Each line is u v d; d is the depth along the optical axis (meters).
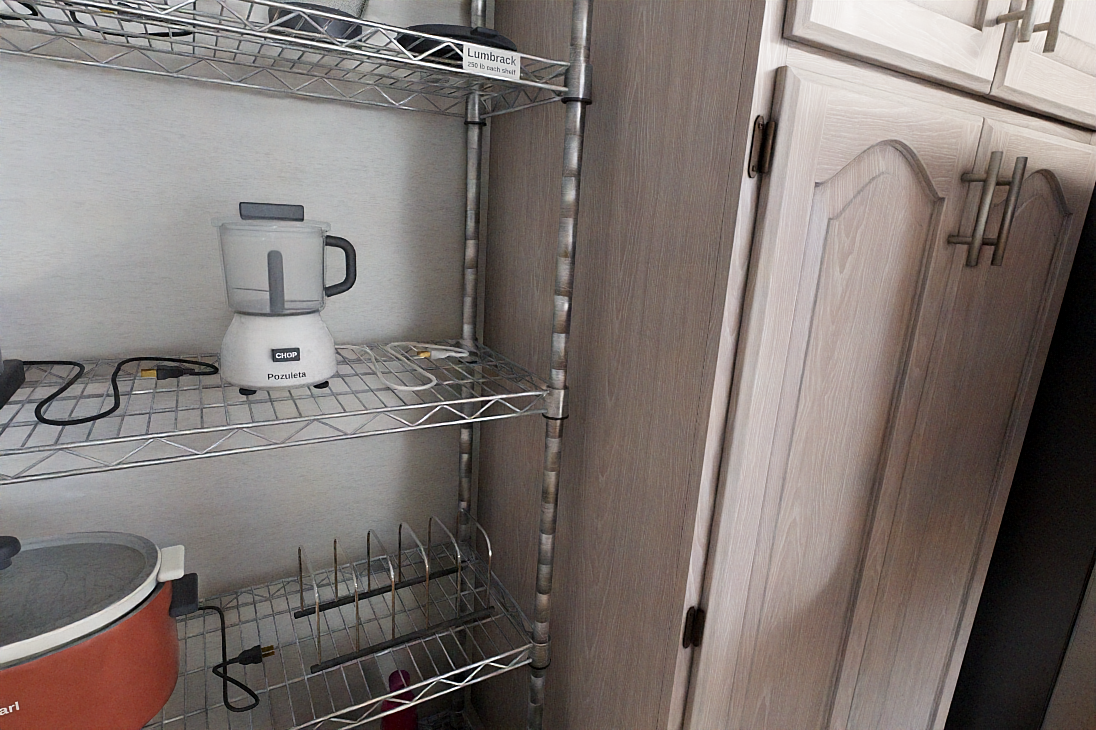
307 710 1.178
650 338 0.730
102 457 0.899
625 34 0.729
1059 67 0.800
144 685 0.712
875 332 0.737
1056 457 1.088
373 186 0.999
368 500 1.133
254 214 0.715
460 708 1.293
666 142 0.680
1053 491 1.096
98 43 0.782
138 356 0.890
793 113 0.577
